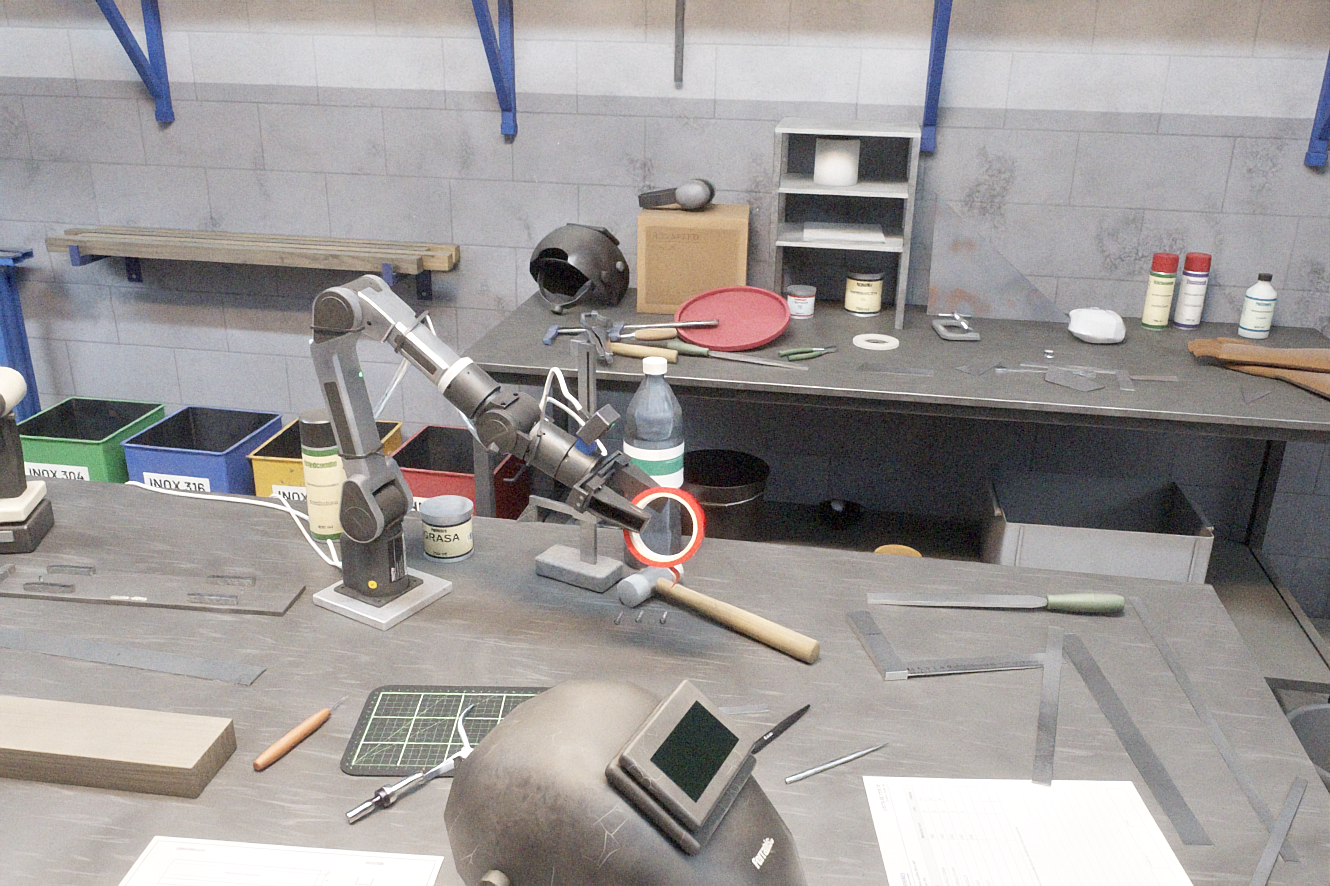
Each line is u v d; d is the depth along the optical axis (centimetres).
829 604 162.7
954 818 120.3
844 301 335.8
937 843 116.7
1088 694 142.6
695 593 158.7
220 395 387.0
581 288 345.2
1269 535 341.5
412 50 334.0
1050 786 125.3
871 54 312.6
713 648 151.1
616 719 97.5
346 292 142.4
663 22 319.1
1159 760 130.3
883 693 142.0
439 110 339.0
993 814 121.0
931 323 314.4
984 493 352.3
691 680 144.0
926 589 167.4
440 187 347.4
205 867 111.6
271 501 192.3
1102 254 320.9
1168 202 313.0
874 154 321.9
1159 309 308.9
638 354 277.2
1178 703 141.1
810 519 348.7
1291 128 301.2
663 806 91.1
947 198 322.8
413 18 330.6
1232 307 320.0
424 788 123.5
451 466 374.3
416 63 335.1
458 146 341.9
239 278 370.1
